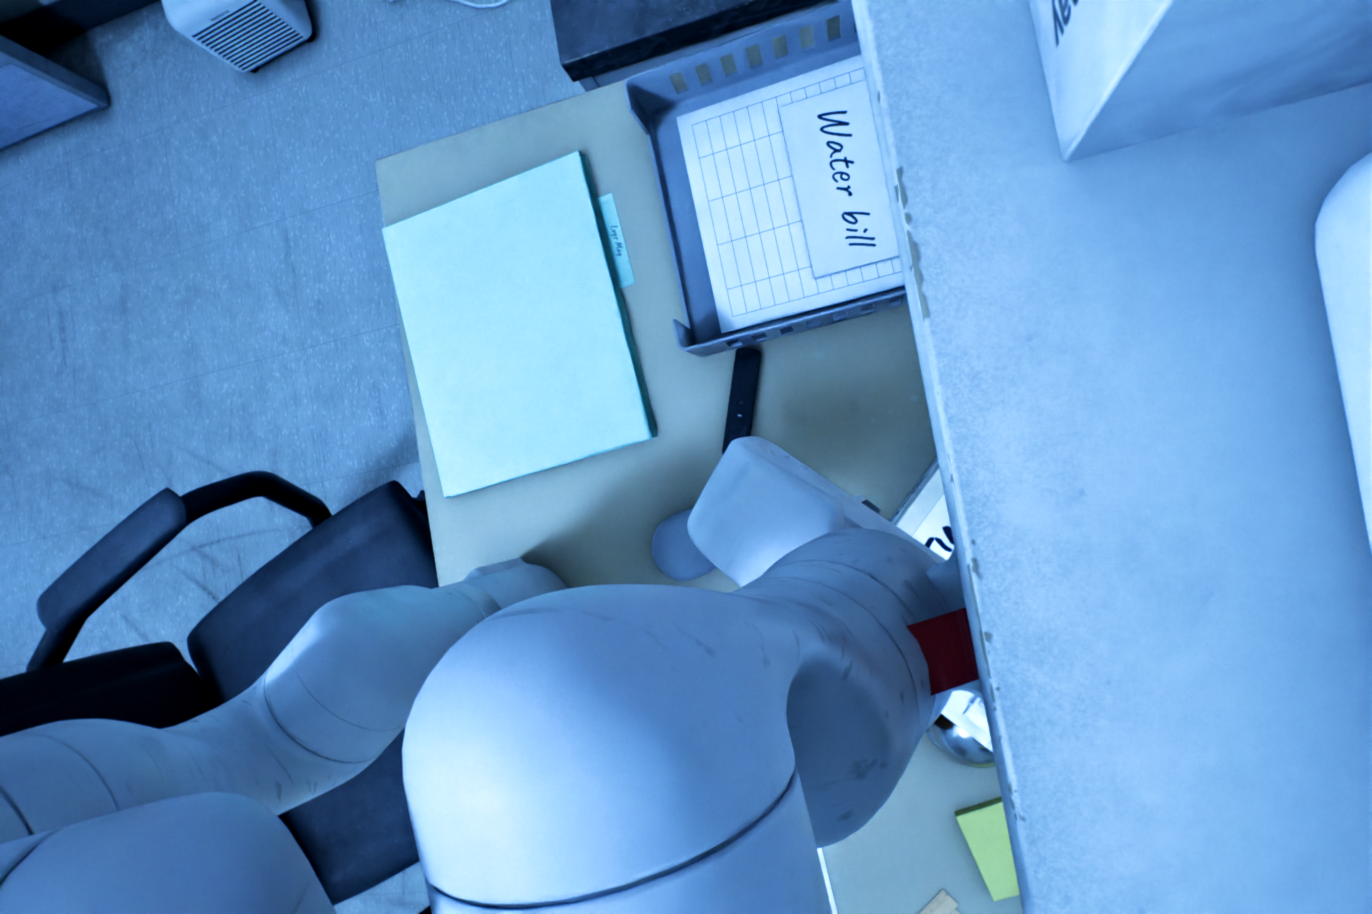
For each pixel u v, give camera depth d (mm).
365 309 1683
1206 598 130
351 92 1697
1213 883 130
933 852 672
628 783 108
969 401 140
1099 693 134
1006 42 139
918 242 143
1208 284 131
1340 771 125
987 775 662
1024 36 138
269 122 1752
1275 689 128
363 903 1668
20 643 1927
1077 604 135
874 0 145
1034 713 137
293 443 1726
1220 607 130
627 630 121
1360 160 116
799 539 314
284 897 131
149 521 974
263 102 1757
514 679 115
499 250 771
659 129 738
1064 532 136
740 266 714
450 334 784
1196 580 131
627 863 107
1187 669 131
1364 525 125
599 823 107
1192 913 130
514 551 777
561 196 755
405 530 1150
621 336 738
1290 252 128
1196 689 130
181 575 1802
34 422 1923
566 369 752
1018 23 139
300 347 1724
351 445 1688
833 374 698
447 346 785
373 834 1151
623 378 737
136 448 1840
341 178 1702
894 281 679
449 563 795
